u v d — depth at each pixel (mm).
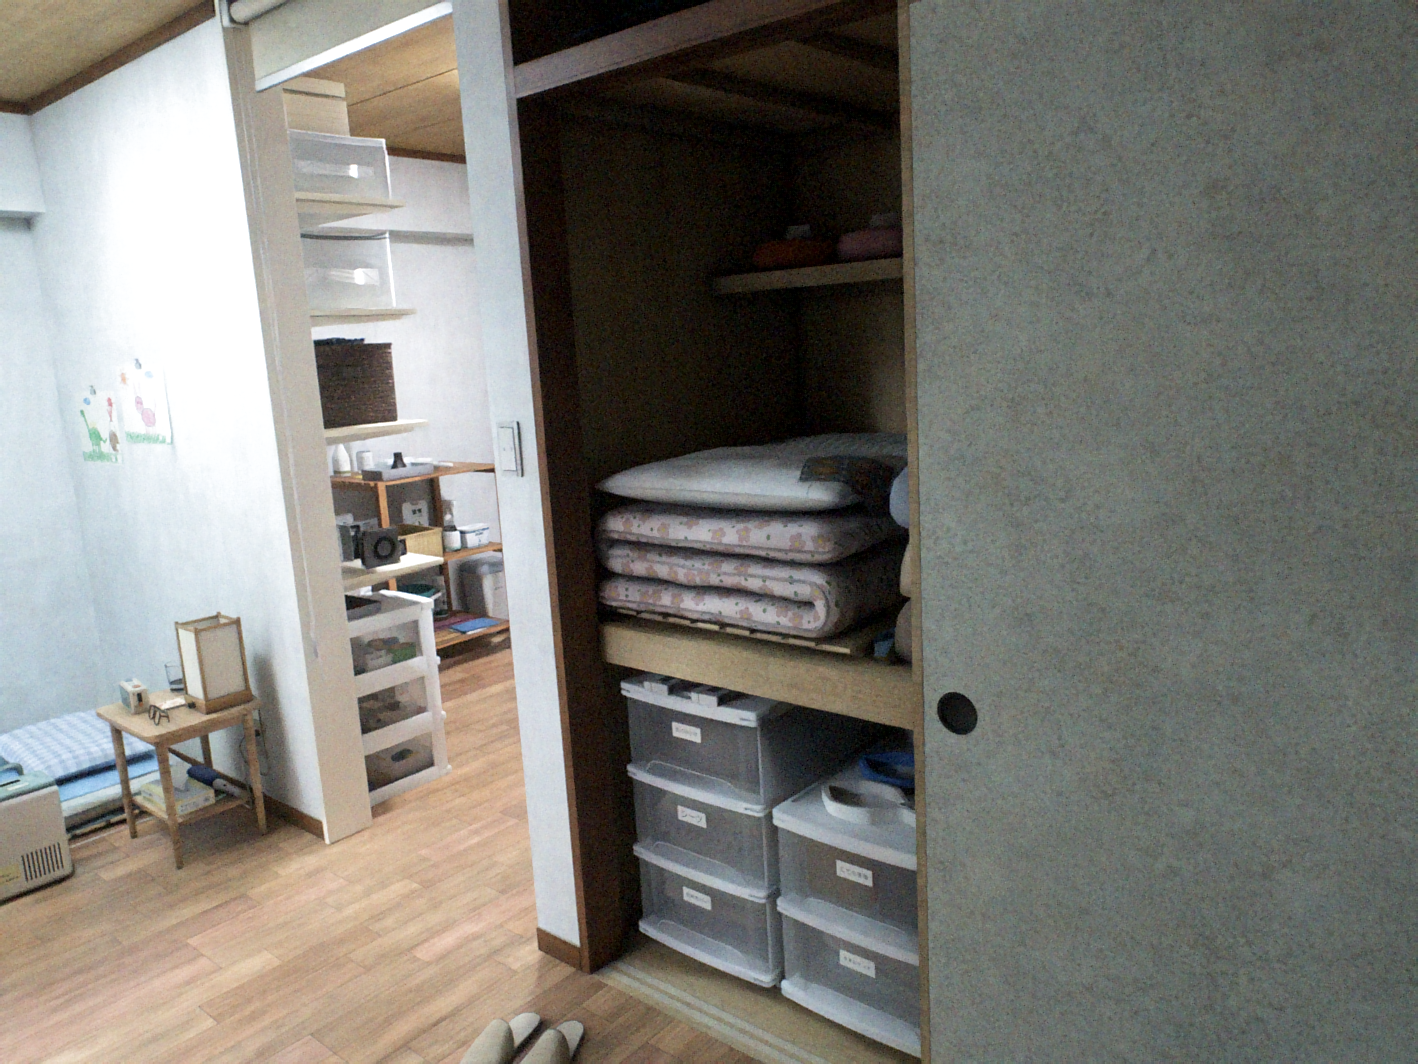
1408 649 1267
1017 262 1498
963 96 1507
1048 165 1446
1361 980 1367
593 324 2382
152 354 3387
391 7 2344
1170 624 1447
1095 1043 1634
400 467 4650
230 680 3128
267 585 3144
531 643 2355
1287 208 1269
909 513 1684
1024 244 1487
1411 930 1318
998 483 1576
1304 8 1222
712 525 2119
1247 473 1350
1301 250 1267
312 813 3214
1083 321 1452
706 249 2666
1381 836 1322
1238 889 1450
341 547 3475
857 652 2019
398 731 3458
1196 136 1320
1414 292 1202
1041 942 1665
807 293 2931
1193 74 1310
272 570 3106
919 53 1539
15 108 3645
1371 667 1296
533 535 2284
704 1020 2235
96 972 2544
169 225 3151
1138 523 1451
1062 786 1595
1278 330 1298
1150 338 1398
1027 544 1563
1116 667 1507
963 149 1521
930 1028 1839
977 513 1607
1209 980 1499
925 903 1797
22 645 3967
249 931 2691
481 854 3035
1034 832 1639
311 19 2553
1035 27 1425
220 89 2818
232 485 3179
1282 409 1311
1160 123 1344
